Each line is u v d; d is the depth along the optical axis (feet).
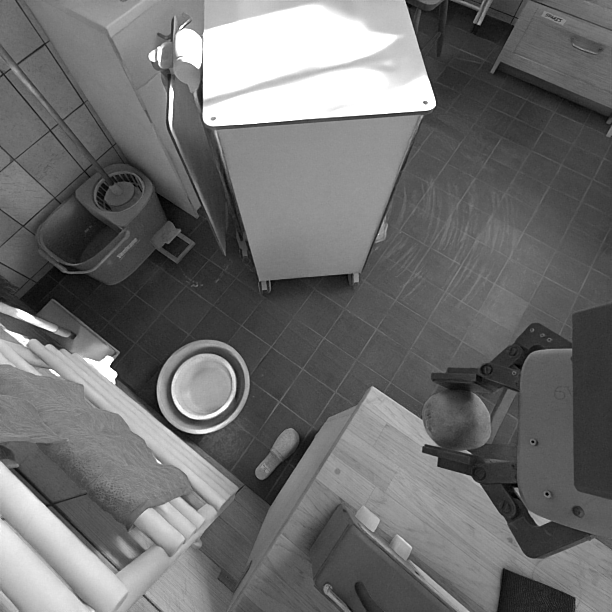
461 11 6.898
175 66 2.376
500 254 5.053
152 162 4.533
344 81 2.305
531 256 5.036
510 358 0.830
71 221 4.679
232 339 4.663
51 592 0.723
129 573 1.020
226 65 2.370
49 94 3.797
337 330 4.691
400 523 1.595
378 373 4.489
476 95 6.124
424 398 4.375
